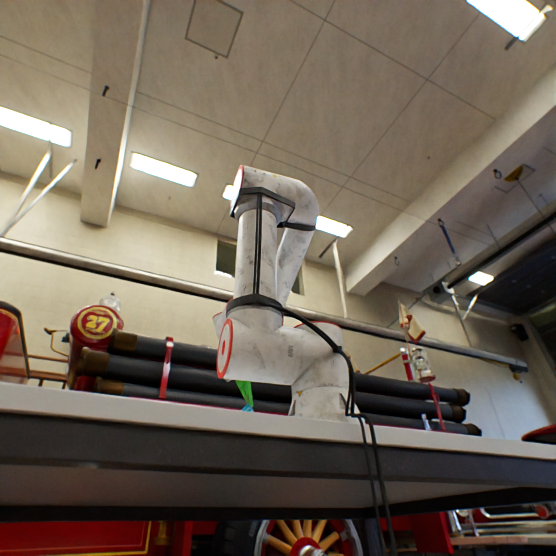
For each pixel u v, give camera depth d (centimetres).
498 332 1106.0
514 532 384.0
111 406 45.8
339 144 644.4
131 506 142.1
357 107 589.2
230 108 586.1
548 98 533.9
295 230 96.8
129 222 733.0
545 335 1052.6
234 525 180.2
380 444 60.7
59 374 329.3
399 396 309.2
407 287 1015.0
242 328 67.6
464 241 862.8
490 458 70.9
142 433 46.5
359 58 528.5
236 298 72.3
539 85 552.2
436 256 906.6
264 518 160.5
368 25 494.5
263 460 51.4
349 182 713.7
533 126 548.6
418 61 533.4
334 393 65.3
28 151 639.3
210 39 503.1
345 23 491.9
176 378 218.9
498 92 573.5
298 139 634.7
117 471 76.0
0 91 554.8
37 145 630.2
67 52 513.1
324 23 491.4
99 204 654.4
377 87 563.3
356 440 58.7
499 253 799.8
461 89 568.3
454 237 850.5
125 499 121.6
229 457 49.6
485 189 646.7
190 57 522.3
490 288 989.7
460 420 306.0
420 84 560.7
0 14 475.9
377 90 567.1
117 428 45.6
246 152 653.6
